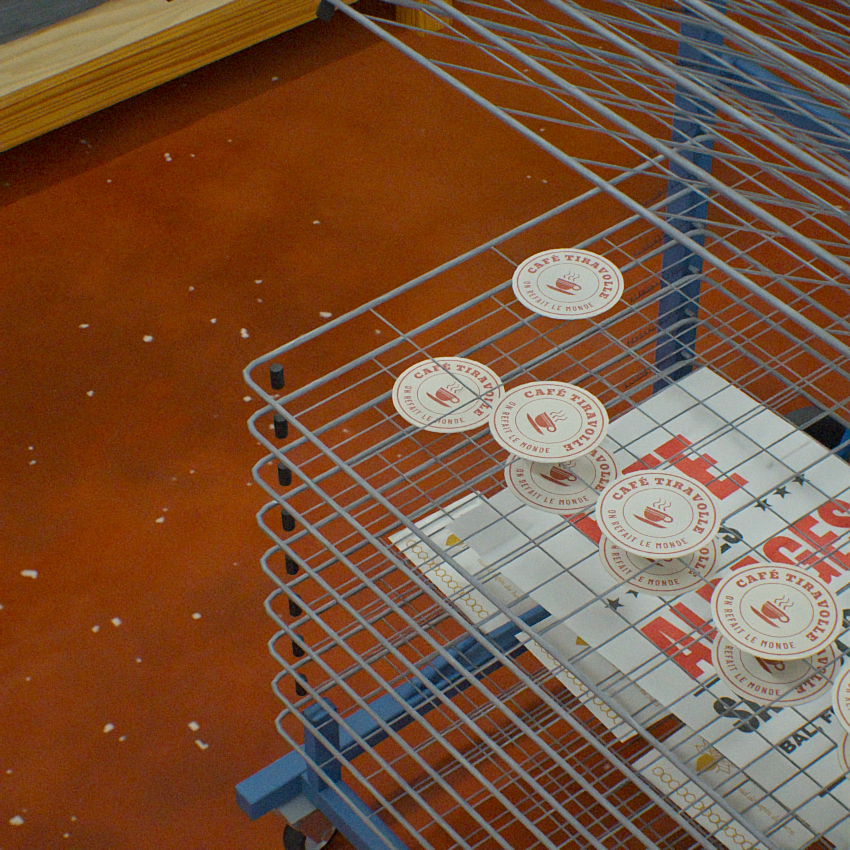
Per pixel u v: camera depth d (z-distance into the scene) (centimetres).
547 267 186.6
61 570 257.9
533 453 169.4
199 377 283.4
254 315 292.7
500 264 300.3
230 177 316.1
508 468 176.2
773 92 138.3
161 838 228.9
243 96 331.5
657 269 299.1
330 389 281.4
